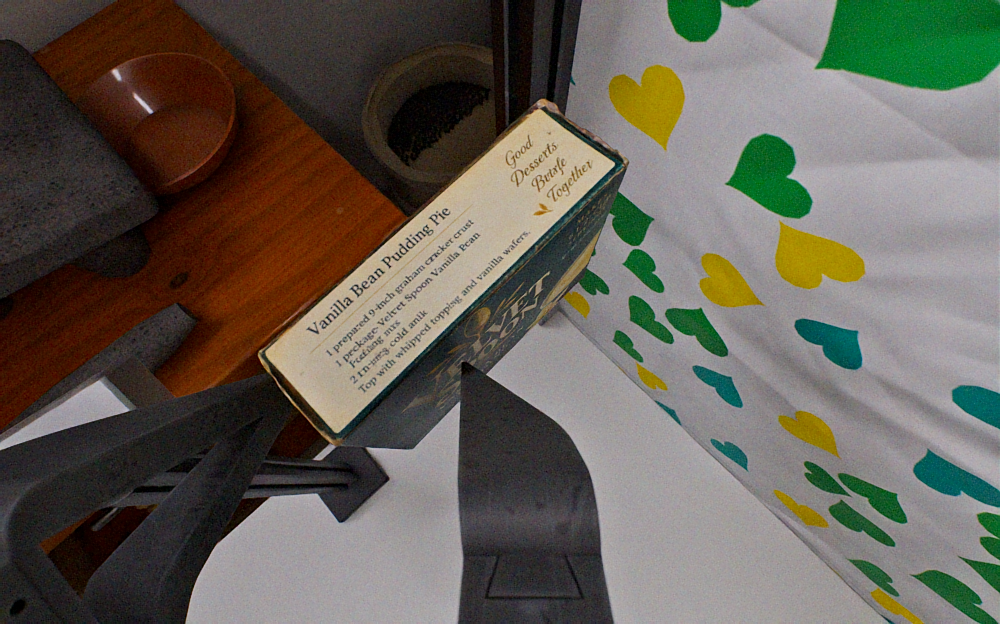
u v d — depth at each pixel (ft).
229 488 0.383
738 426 1.262
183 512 0.358
